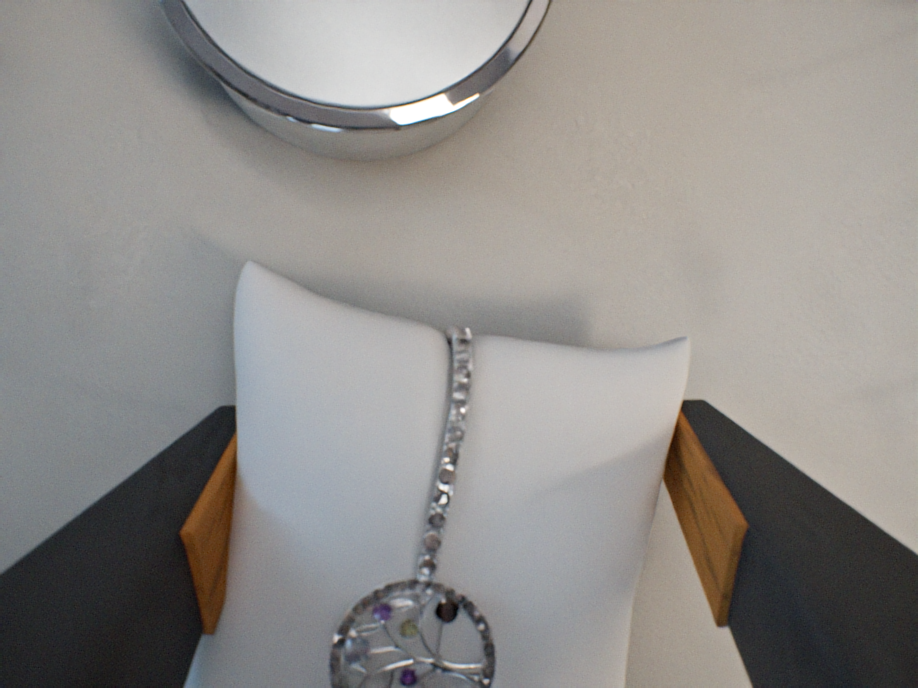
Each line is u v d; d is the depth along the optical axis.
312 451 0.081
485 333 0.110
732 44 0.115
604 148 0.113
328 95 0.086
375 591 0.077
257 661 0.080
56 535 0.072
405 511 0.080
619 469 0.086
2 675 0.056
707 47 0.115
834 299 0.117
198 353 0.105
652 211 0.113
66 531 0.072
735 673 0.114
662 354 0.092
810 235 0.117
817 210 0.117
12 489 0.101
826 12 0.118
